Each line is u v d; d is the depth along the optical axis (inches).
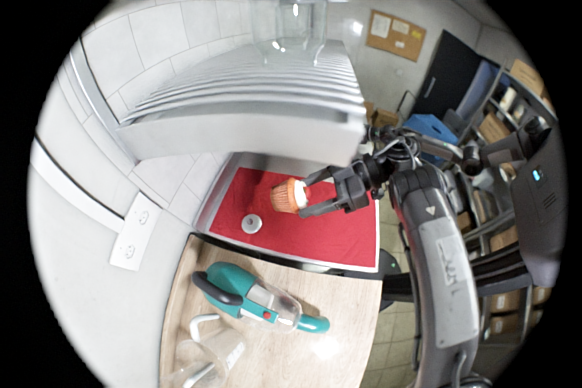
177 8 3.89
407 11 25.09
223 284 11.79
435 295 3.41
